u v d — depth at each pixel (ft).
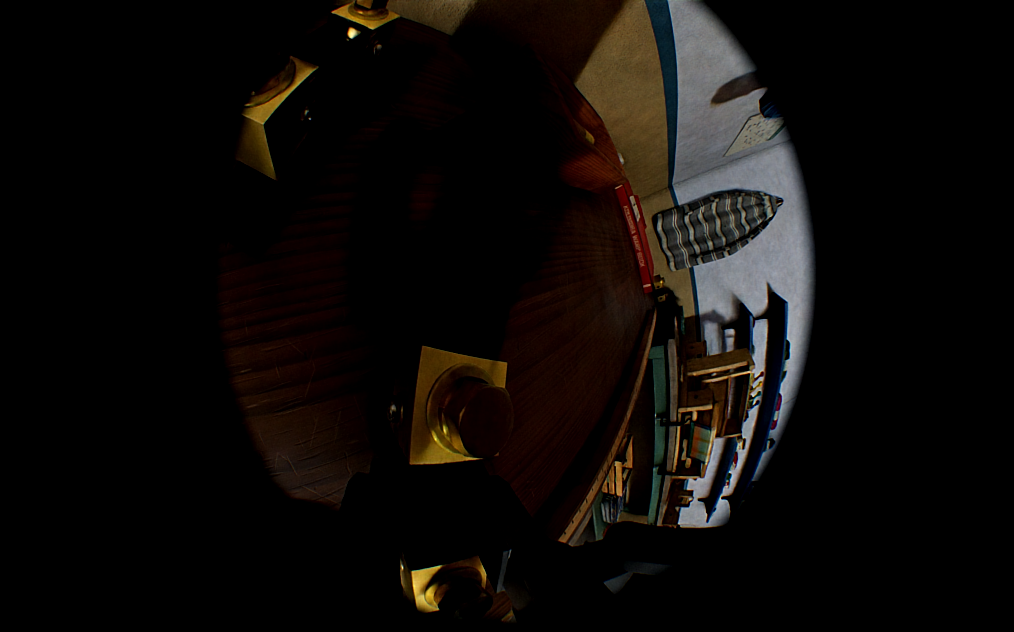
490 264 0.353
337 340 0.169
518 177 0.467
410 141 0.279
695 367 2.501
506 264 0.381
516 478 0.287
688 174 2.705
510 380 0.331
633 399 0.642
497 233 0.380
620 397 0.654
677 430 1.983
